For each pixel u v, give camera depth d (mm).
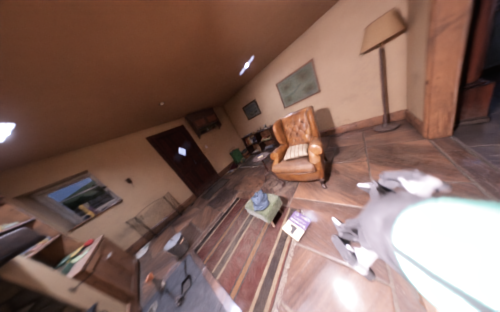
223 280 1199
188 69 1519
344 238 179
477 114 1418
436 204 79
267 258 1182
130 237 2423
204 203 2896
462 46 1139
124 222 2388
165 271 1658
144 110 1943
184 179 3226
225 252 1458
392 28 1522
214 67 1774
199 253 1631
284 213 1540
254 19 1302
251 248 1344
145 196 2640
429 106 1404
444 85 1283
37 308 869
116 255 1741
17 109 1000
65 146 1842
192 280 1354
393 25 1518
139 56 1041
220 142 4171
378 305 715
